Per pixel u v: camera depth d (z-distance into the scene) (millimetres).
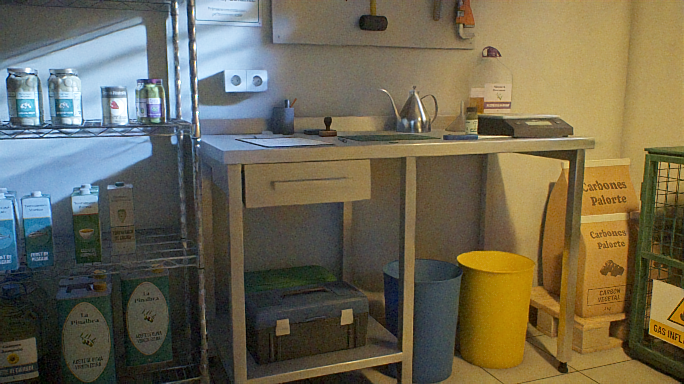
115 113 1731
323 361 1942
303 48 2333
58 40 2021
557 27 2750
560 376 2268
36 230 1704
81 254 1756
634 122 2919
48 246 1723
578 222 2197
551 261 2784
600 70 2879
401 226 1955
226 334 2156
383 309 2648
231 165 1697
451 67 2582
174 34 2120
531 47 2715
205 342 1906
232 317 1770
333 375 2274
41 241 1714
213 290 2288
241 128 2273
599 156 2961
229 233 1729
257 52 2270
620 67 2921
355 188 1846
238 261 1749
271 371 1873
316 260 2493
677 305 2188
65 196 2105
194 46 1753
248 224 2363
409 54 2501
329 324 1984
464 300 2354
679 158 2148
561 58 2785
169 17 2137
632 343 2395
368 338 2123
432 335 2165
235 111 2275
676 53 2684
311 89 2370
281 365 1913
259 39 2265
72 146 2088
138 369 2288
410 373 2031
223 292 2369
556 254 2751
